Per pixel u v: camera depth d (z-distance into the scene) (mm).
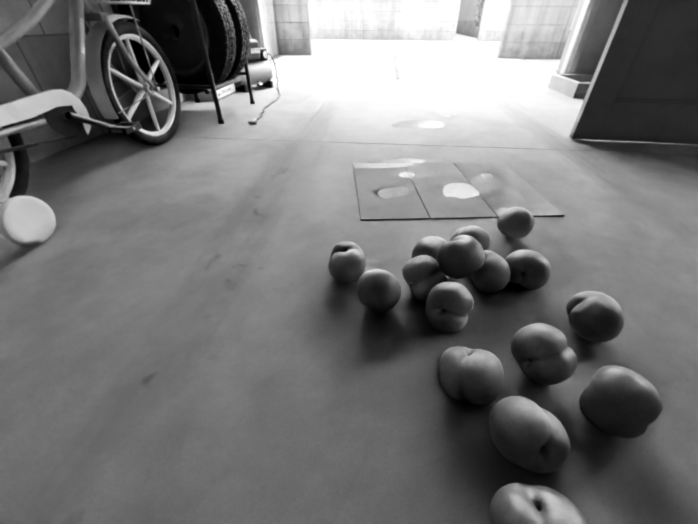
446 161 1290
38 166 1220
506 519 315
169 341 567
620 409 402
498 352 552
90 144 1433
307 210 955
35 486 391
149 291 669
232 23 1613
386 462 414
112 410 467
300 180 1130
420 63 4096
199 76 1662
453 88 2641
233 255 772
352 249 669
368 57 4681
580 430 448
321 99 2253
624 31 1263
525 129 1671
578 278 712
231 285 686
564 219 921
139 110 1770
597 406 420
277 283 692
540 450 381
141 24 1575
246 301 648
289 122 1754
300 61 4199
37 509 373
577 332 559
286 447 428
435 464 413
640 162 1294
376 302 570
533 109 2043
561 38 4478
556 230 873
